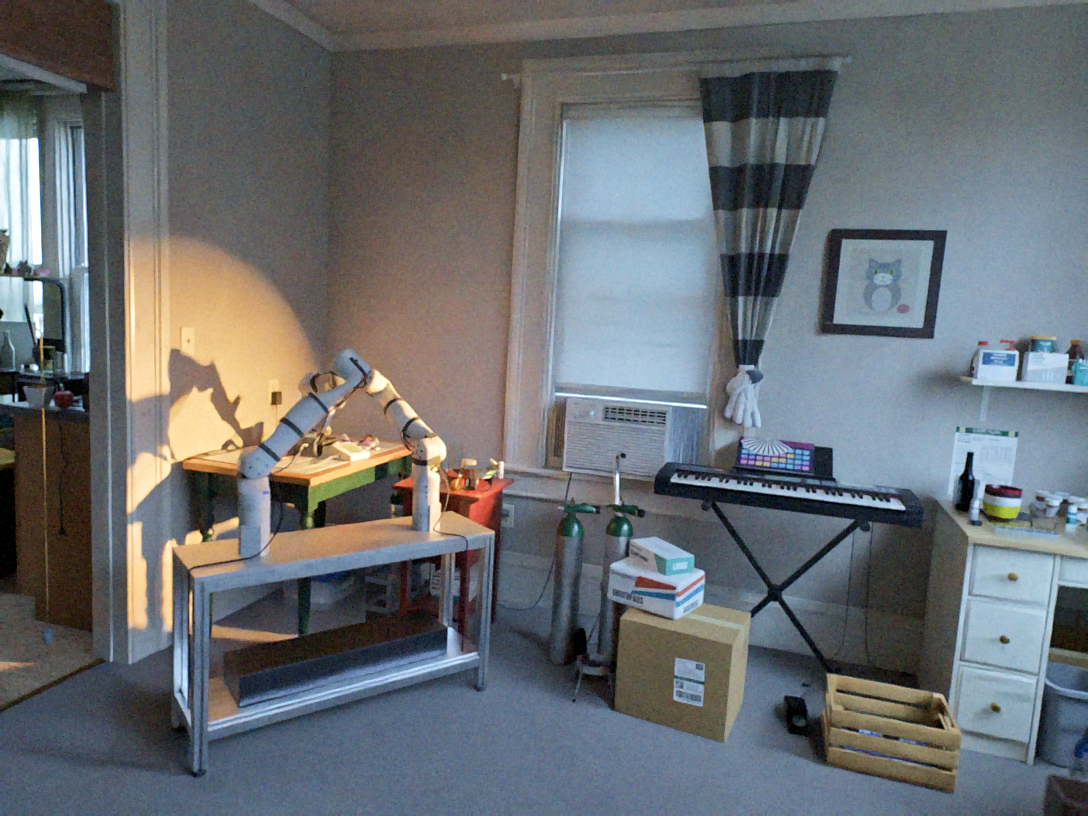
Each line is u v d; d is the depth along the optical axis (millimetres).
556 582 3014
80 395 3923
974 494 2866
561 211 3477
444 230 3619
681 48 3200
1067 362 2706
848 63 2933
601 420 3362
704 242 3276
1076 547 2414
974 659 2540
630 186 3353
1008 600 2494
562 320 3508
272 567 2248
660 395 3392
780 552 3280
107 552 2809
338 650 2505
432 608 3194
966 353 2981
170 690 2678
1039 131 2835
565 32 3331
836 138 3049
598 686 2876
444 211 3609
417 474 2666
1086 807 1182
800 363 3176
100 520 2820
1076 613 2955
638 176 3337
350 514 3944
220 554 2320
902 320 3025
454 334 3657
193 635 2147
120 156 2622
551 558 3615
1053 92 2810
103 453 2767
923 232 2963
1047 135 2829
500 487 3178
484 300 3591
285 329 3563
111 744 2344
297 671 2406
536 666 3010
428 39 3529
